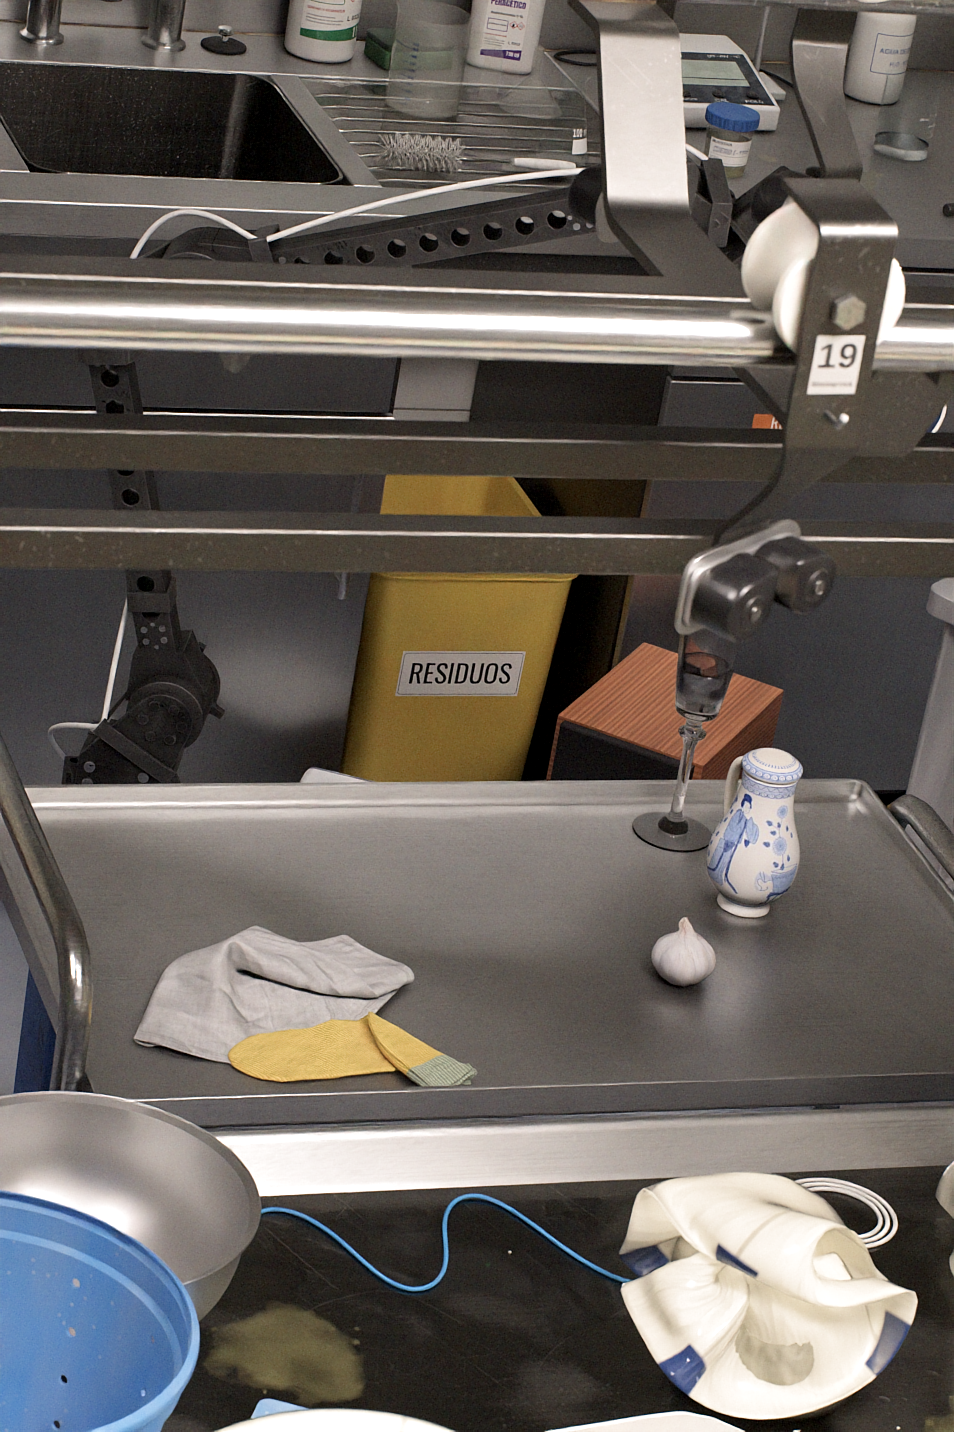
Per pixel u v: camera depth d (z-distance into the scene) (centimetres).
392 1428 242.3
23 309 186.4
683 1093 323.4
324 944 336.1
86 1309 260.0
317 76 506.5
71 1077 309.2
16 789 325.8
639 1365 288.6
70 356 463.7
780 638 509.6
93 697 484.8
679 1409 284.8
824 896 357.1
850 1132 316.1
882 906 357.1
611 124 245.2
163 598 363.1
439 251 346.9
